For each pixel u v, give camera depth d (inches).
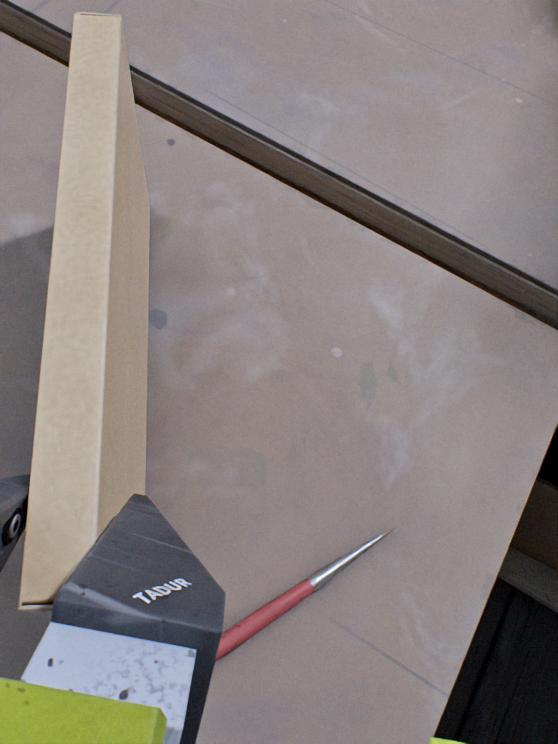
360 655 8.53
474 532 9.39
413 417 10.08
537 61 13.98
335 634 8.61
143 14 13.39
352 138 12.48
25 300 10.28
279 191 11.74
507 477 9.81
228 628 8.51
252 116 12.47
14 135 11.69
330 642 8.56
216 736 7.97
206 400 9.86
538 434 10.17
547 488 25.12
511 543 33.47
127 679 3.25
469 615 8.89
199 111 12.69
